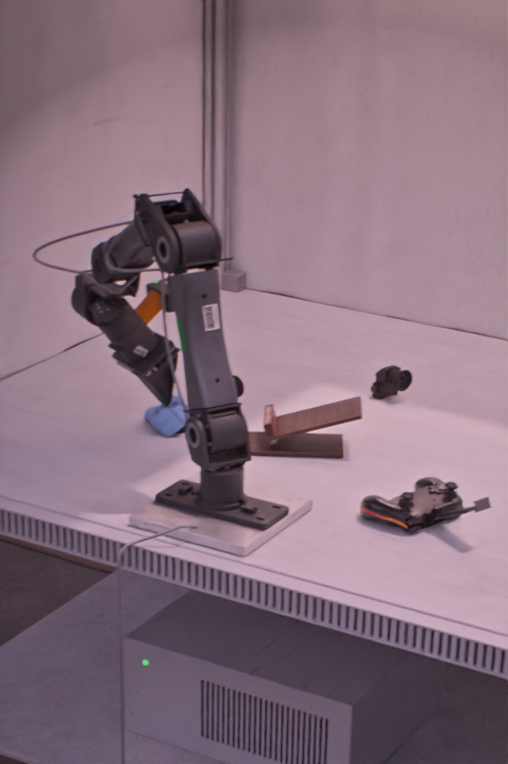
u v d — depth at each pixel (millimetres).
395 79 3184
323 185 3337
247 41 3297
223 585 2374
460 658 2231
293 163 3357
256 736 2780
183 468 2666
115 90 3082
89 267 3145
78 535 2472
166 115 3250
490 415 2917
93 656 3138
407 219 3283
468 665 2228
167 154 3286
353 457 2730
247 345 3196
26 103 2868
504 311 3258
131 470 2651
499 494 2619
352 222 3343
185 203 2438
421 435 2824
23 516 2509
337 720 2686
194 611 2923
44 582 3905
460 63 3112
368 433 2823
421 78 3157
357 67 3212
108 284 2680
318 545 2435
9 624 3721
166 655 2806
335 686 2714
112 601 3334
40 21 2846
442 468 2702
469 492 2622
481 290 3269
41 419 2828
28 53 2841
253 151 3385
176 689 2824
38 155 2927
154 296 2693
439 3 3085
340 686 2714
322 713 2695
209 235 2398
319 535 2465
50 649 3155
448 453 2758
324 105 3270
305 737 2731
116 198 3169
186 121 3319
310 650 2815
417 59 3148
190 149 3355
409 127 3208
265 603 2355
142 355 2694
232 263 3506
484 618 2254
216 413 2438
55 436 2764
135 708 2886
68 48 2936
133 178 3200
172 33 3202
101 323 2649
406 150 3230
